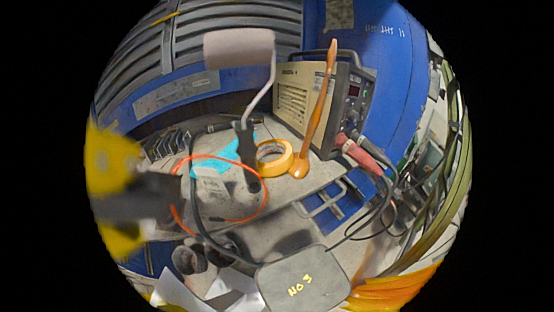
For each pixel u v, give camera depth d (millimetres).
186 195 216
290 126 419
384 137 327
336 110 220
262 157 328
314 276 278
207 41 62
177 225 154
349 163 316
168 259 423
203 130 410
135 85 163
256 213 200
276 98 447
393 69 191
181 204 192
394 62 171
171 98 305
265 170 247
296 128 387
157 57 169
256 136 410
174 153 312
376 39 173
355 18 169
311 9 255
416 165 629
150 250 293
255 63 106
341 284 226
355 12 143
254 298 440
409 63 119
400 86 198
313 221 1005
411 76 139
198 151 344
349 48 297
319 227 931
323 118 266
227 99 823
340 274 264
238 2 169
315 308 158
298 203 1173
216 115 601
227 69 360
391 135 297
